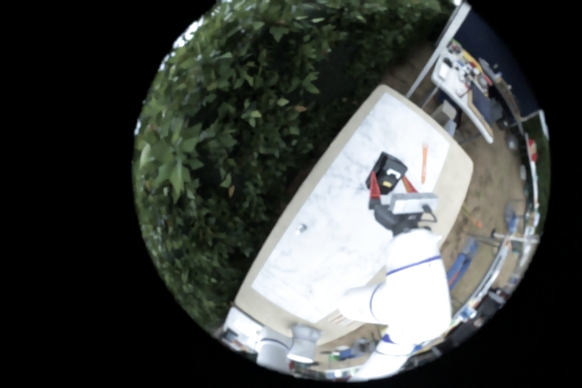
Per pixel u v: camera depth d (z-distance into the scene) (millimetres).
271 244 497
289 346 192
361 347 789
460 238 1195
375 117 570
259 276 467
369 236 509
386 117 571
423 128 570
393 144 556
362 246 503
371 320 132
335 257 496
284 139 675
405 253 161
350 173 539
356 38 499
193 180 220
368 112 573
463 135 1375
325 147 1316
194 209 178
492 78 778
